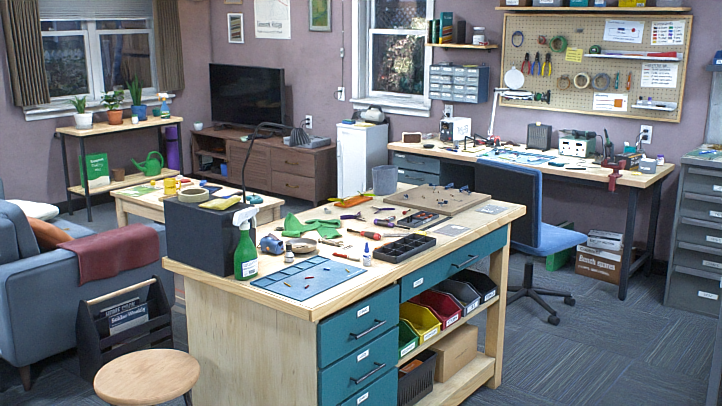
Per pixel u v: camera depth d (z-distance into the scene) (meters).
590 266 4.525
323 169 5.804
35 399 3.115
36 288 3.079
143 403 2.021
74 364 3.420
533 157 4.547
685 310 4.041
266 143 6.020
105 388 2.073
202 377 2.492
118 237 3.375
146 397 2.026
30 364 3.419
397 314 2.391
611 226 4.736
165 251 3.604
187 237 2.301
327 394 2.147
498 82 5.033
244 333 2.288
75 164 5.932
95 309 3.334
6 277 2.985
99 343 3.134
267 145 6.017
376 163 5.666
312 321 2.001
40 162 5.686
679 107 4.283
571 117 4.751
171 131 6.455
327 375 2.131
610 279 4.441
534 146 4.792
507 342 3.659
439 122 5.414
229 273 2.240
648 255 4.460
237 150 6.265
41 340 3.138
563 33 4.640
